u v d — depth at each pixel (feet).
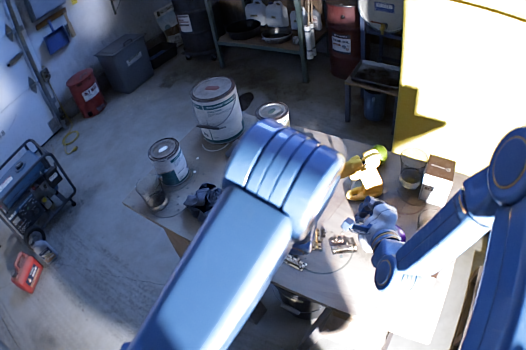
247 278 0.904
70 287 5.501
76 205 7.088
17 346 4.499
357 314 2.339
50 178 6.411
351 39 8.088
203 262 0.935
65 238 6.408
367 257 2.674
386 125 7.447
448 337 3.977
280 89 9.070
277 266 1.033
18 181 5.580
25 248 6.318
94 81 9.445
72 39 9.145
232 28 9.992
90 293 5.385
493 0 2.727
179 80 10.389
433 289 2.341
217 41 9.800
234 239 0.942
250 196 0.974
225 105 3.627
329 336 3.094
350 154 3.543
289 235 0.950
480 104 3.717
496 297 0.813
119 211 6.765
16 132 8.201
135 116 9.317
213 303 0.894
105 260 5.897
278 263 1.017
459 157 4.440
